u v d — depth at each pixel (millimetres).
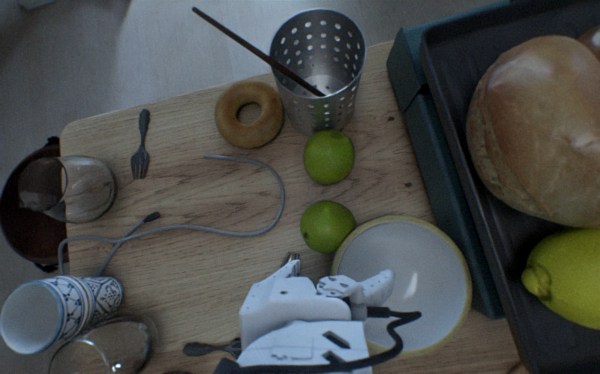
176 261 407
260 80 398
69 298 314
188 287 400
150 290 405
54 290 306
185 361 388
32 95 1325
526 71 183
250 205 405
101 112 1273
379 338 314
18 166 957
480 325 353
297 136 410
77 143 448
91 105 1283
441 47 279
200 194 415
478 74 270
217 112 394
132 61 1288
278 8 1241
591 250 188
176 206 417
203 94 435
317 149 337
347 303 167
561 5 267
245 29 1246
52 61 1336
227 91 396
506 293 228
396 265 361
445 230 338
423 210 378
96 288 359
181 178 422
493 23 270
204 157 417
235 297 391
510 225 251
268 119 382
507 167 190
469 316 356
